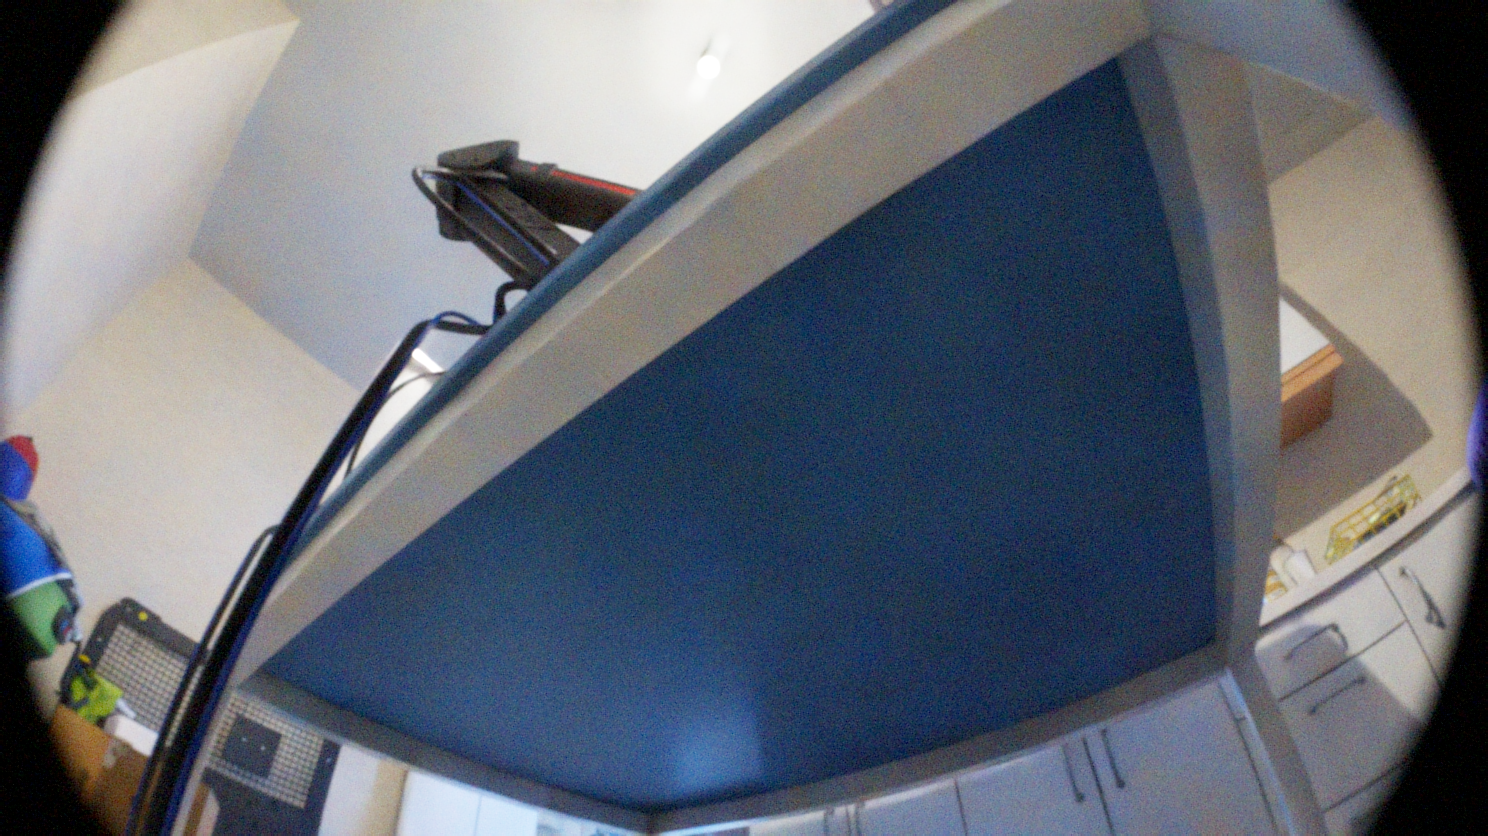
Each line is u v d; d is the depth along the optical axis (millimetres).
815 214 224
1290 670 868
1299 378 1355
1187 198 225
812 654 563
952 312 303
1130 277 286
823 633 534
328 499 422
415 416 344
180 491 1871
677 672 585
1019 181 253
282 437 2399
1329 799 666
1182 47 170
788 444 367
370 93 1897
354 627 533
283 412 2456
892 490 399
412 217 2268
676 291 247
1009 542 446
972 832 1131
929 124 199
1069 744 1115
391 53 1805
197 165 1746
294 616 443
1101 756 1053
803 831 1392
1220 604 531
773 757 792
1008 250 278
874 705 665
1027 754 741
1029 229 270
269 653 503
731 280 244
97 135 987
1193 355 322
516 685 613
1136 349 319
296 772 1759
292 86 1822
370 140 2024
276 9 1553
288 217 2202
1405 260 1440
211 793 827
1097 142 237
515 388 280
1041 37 175
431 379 1217
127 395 1788
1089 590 507
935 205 263
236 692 602
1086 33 172
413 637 542
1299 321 1423
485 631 528
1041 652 593
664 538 429
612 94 1992
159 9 1070
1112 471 393
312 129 1956
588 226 605
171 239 1952
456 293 2532
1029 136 238
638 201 269
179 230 1976
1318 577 903
